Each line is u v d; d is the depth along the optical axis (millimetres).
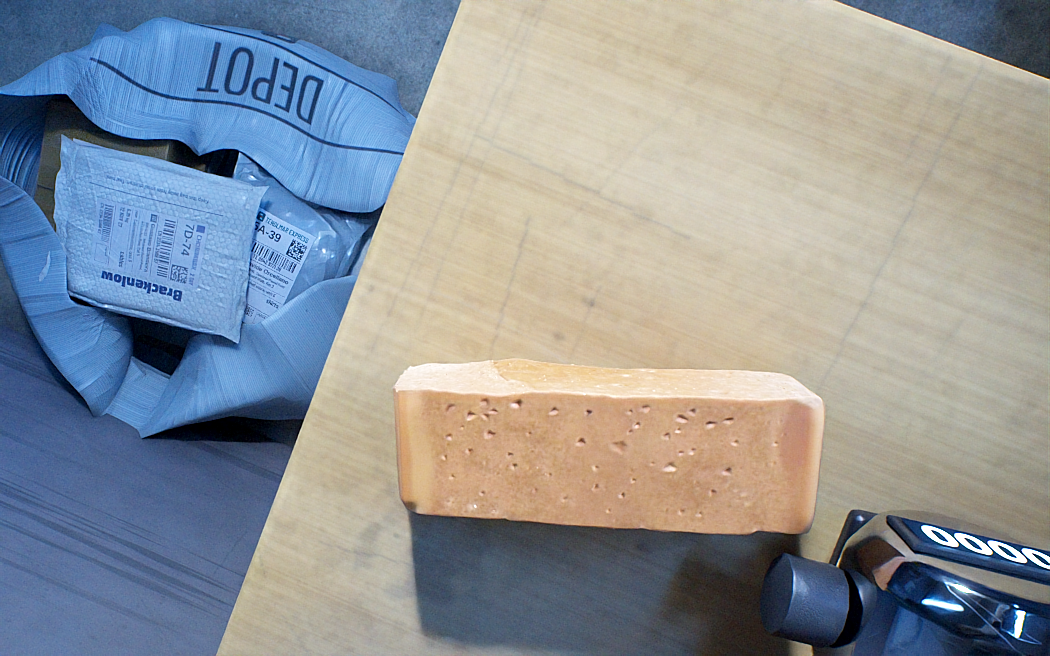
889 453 199
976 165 181
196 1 1096
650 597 219
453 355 212
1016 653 159
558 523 192
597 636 225
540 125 194
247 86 1021
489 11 190
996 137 179
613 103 190
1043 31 944
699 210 193
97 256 1005
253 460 1161
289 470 228
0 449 977
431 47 1060
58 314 1043
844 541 202
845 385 197
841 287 192
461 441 191
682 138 189
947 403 194
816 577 181
